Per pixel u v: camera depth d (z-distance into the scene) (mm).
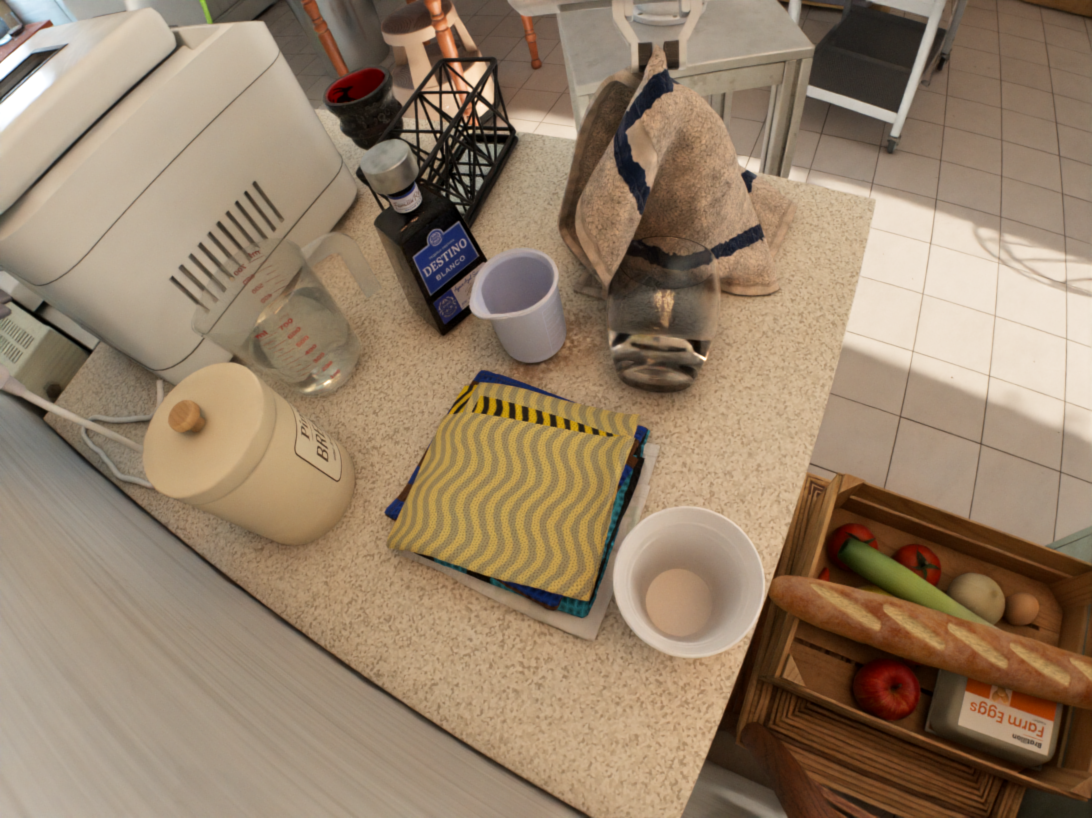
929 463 1176
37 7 1987
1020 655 489
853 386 1303
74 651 185
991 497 1108
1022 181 1489
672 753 330
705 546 328
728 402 437
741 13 731
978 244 1417
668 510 298
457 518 401
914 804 565
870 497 675
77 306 414
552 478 405
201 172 455
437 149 493
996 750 523
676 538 328
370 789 223
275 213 553
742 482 405
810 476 790
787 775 414
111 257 409
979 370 1249
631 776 328
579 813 332
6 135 311
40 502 327
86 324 456
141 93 387
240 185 495
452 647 390
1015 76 1719
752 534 385
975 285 1359
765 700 664
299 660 355
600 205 381
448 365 510
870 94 1598
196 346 512
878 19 1796
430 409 491
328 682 344
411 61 1844
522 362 495
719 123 369
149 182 416
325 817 180
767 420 423
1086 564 544
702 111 357
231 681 255
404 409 497
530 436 426
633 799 321
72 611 216
